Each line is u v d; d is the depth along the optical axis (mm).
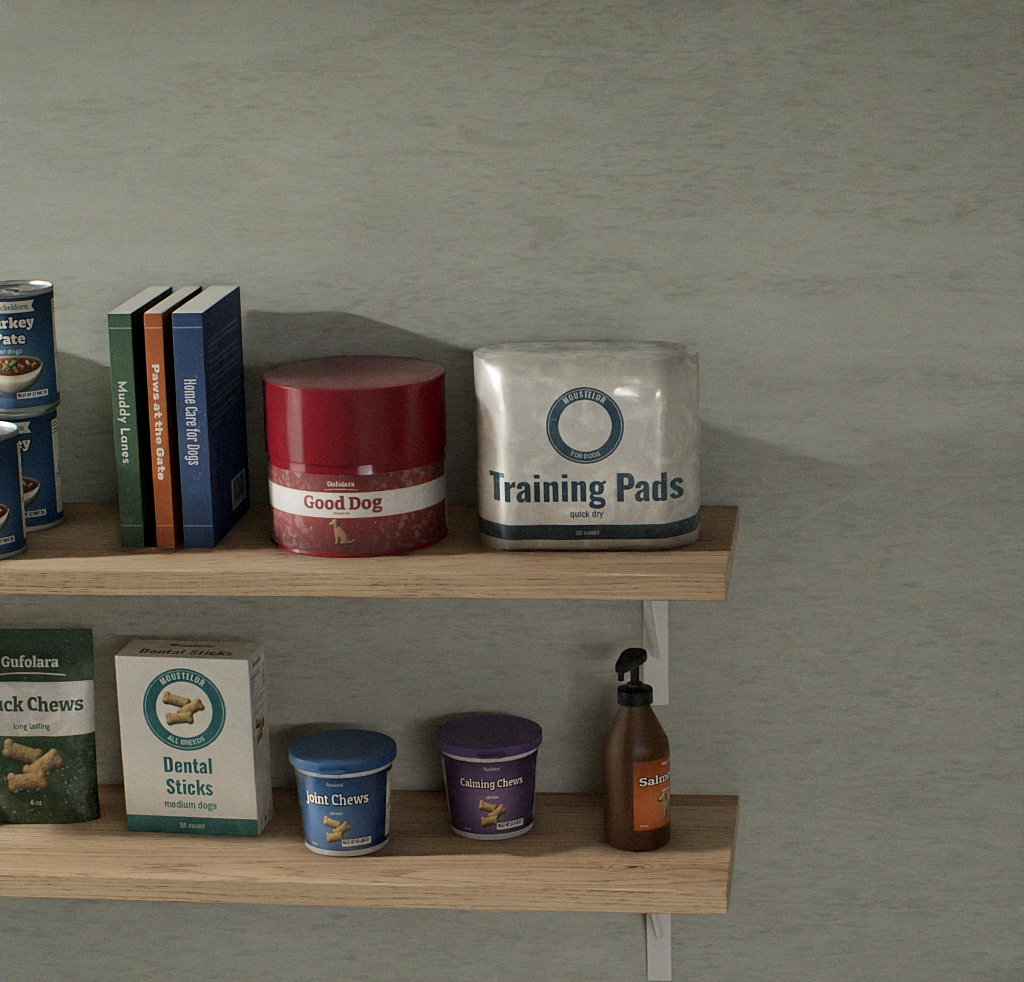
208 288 2450
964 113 2400
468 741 2466
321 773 2401
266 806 2521
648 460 2322
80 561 2344
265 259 2483
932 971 2638
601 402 2309
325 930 2671
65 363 2524
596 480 2328
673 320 2473
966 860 2602
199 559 2346
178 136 2455
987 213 2424
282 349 2506
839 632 2546
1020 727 2560
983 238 2431
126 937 2690
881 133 2411
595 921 2647
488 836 2480
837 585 2533
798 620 2546
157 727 2477
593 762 2600
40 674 2501
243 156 2457
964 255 2437
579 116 2425
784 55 2397
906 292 2450
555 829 2510
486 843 2476
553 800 2586
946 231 2432
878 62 2393
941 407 2478
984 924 2620
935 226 2431
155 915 2680
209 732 2471
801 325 2466
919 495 2503
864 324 2461
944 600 2530
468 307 2483
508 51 2413
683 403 2327
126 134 2458
